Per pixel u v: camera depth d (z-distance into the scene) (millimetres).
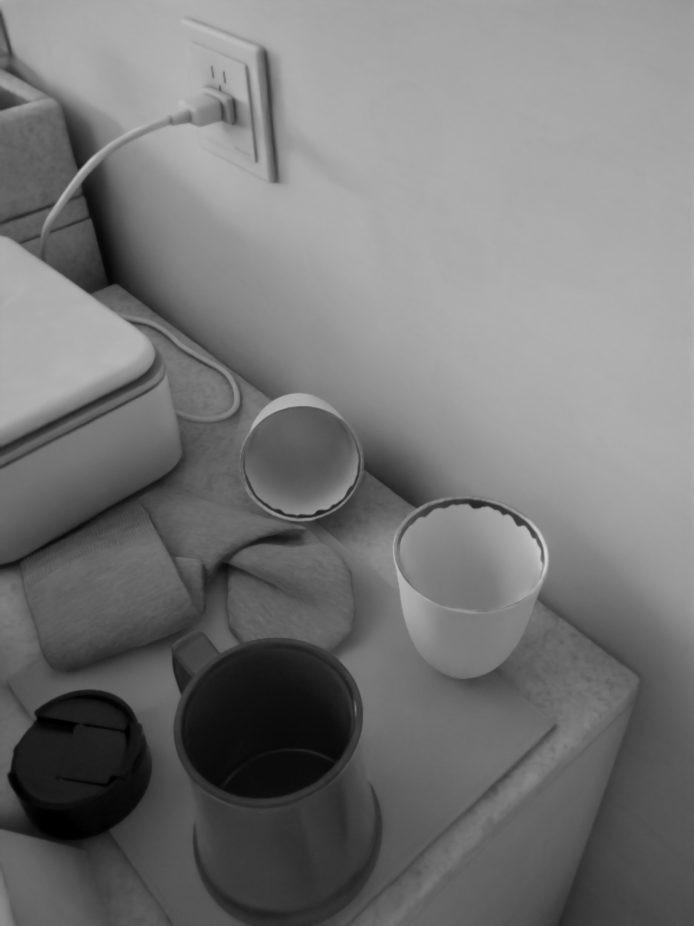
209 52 560
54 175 765
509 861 507
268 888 381
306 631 518
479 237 466
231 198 642
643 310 407
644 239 388
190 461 647
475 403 536
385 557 574
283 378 714
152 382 575
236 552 549
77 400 544
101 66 698
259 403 696
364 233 540
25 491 545
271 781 446
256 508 610
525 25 383
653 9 337
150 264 808
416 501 645
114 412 563
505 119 416
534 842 526
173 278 784
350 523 597
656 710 544
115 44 665
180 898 415
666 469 443
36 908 375
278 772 450
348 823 378
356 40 467
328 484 605
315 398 588
